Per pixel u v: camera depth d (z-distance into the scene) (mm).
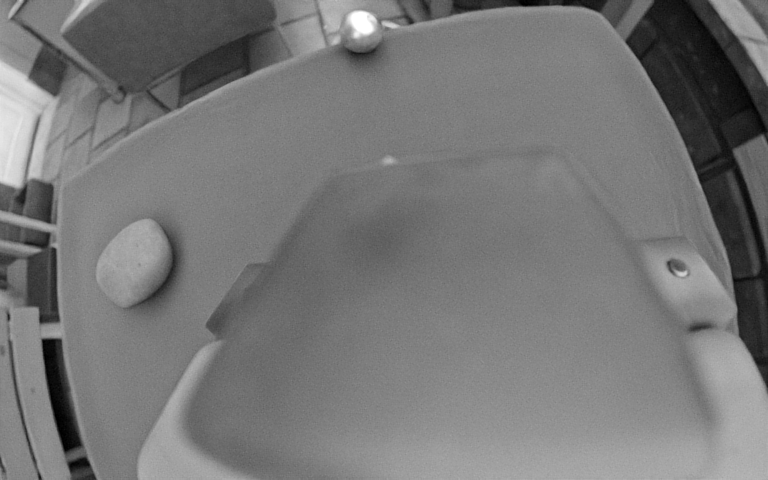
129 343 262
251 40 1268
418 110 260
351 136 264
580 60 248
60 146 1443
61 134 1475
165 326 258
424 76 266
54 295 848
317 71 277
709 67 361
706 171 343
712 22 282
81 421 244
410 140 255
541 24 256
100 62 724
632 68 230
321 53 275
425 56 268
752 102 280
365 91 271
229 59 1264
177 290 263
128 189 297
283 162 269
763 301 328
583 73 245
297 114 276
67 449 1035
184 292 261
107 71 776
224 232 265
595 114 236
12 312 341
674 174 208
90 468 952
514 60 257
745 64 248
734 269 419
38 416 323
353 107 269
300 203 259
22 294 998
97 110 1416
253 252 257
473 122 251
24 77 1260
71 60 935
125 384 254
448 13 778
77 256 295
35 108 1541
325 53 275
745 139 326
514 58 257
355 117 267
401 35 268
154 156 295
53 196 1357
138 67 832
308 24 1232
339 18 1213
